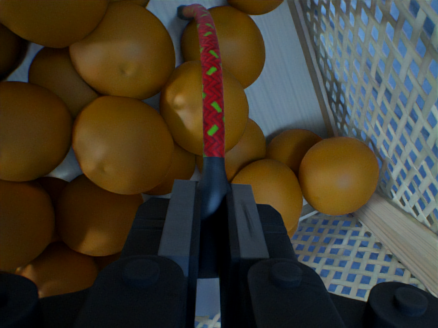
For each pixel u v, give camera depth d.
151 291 0.052
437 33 0.130
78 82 0.199
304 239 0.347
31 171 0.177
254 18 0.253
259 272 0.059
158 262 0.058
